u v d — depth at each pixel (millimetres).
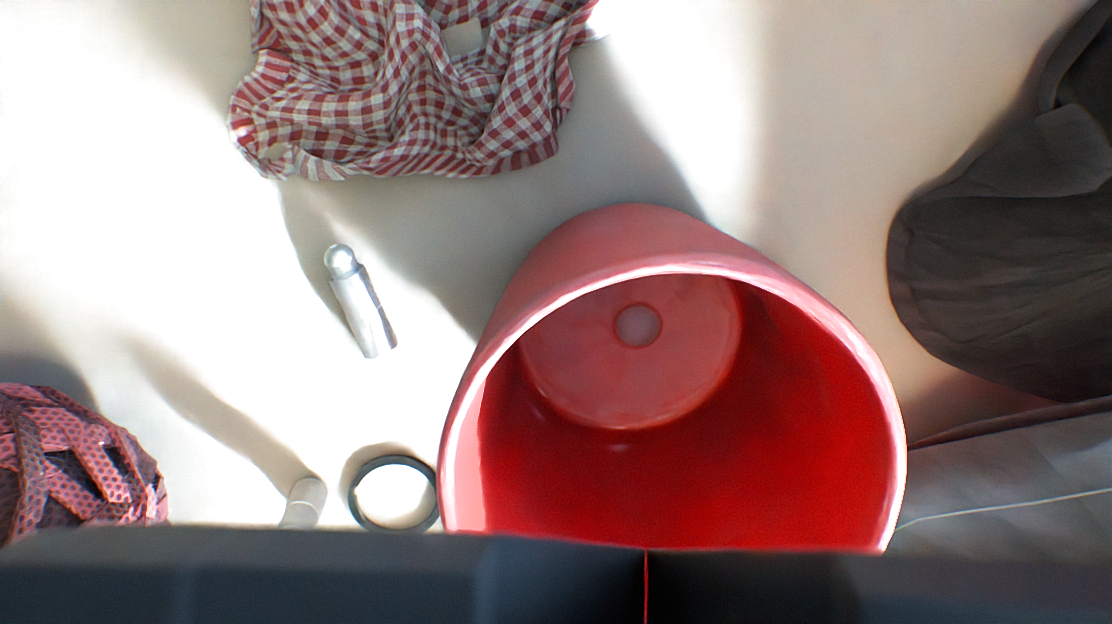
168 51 282
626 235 235
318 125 282
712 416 312
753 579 66
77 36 280
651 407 319
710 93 289
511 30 276
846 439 245
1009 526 291
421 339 316
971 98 291
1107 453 262
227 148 292
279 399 323
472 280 309
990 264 287
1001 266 285
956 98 291
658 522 286
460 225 302
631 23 281
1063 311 293
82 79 285
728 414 306
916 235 298
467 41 282
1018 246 281
